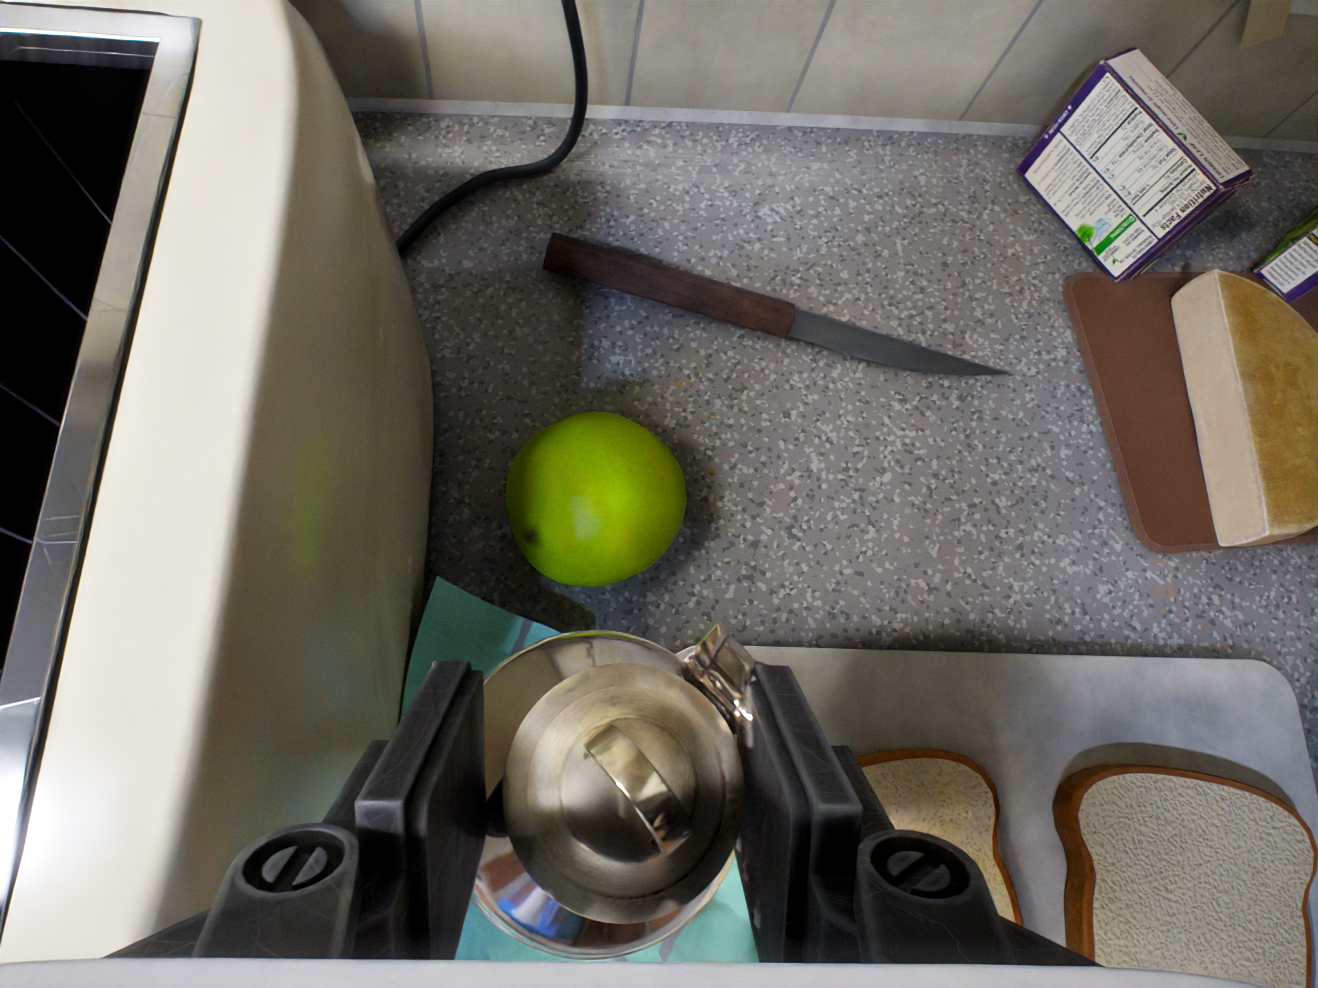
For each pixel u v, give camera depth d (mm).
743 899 255
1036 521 366
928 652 329
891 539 354
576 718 108
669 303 368
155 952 70
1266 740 334
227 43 166
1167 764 325
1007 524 364
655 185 400
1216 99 426
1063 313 406
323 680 173
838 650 324
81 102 178
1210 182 348
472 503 336
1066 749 322
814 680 319
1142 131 363
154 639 127
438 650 284
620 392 361
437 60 371
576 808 102
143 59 167
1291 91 423
